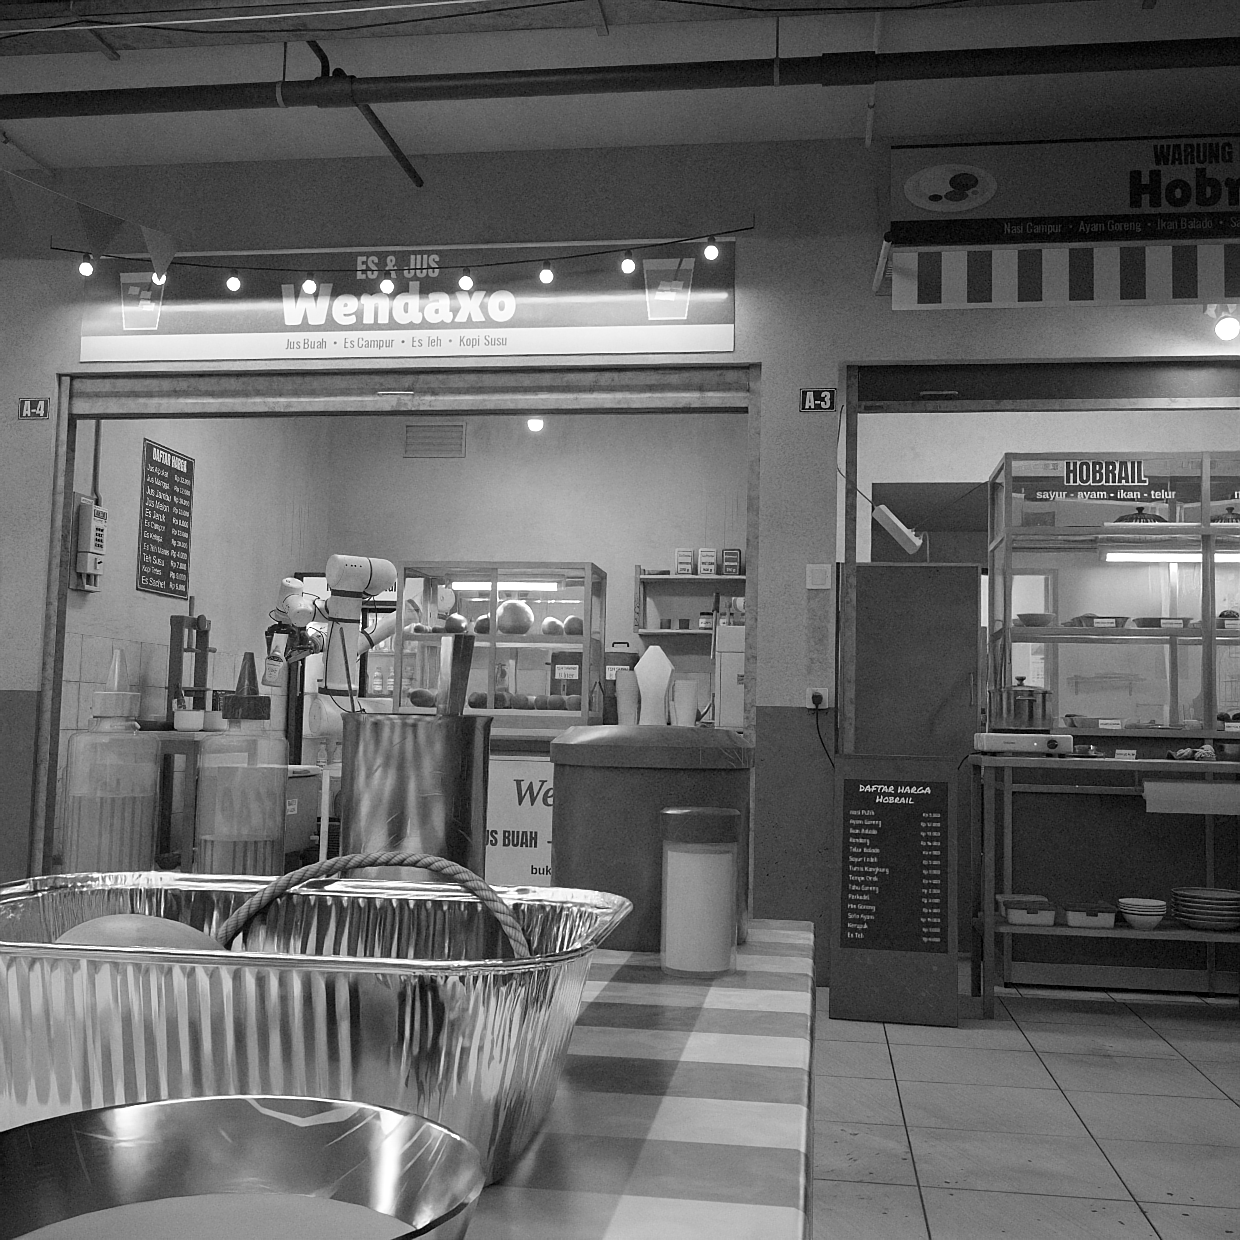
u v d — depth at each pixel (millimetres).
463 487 8364
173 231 5156
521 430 8342
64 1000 360
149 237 4904
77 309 5186
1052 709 4369
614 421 8263
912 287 4141
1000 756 4295
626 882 761
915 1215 2433
